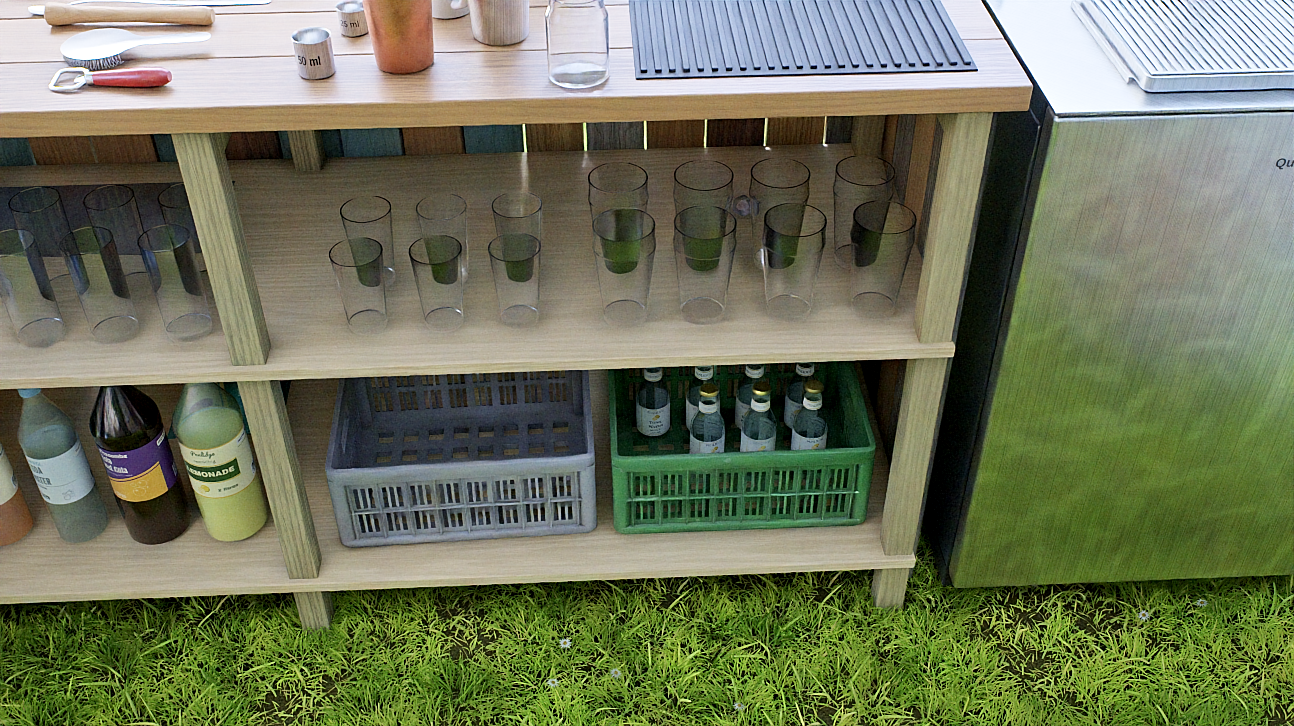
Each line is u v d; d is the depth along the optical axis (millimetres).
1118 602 2100
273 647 2005
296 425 2231
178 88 1470
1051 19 1657
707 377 2110
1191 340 1694
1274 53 1528
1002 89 1472
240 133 2085
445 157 2117
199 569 1974
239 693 1959
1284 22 1592
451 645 2027
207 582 1954
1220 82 1491
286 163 2103
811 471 2122
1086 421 1776
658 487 1964
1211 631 2025
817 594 2112
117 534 2032
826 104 1473
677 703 1920
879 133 2095
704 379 2111
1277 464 1848
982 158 1554
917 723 1916
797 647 1998
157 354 1714
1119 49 1559
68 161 2101
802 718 1927
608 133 2119
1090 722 1893
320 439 2203
